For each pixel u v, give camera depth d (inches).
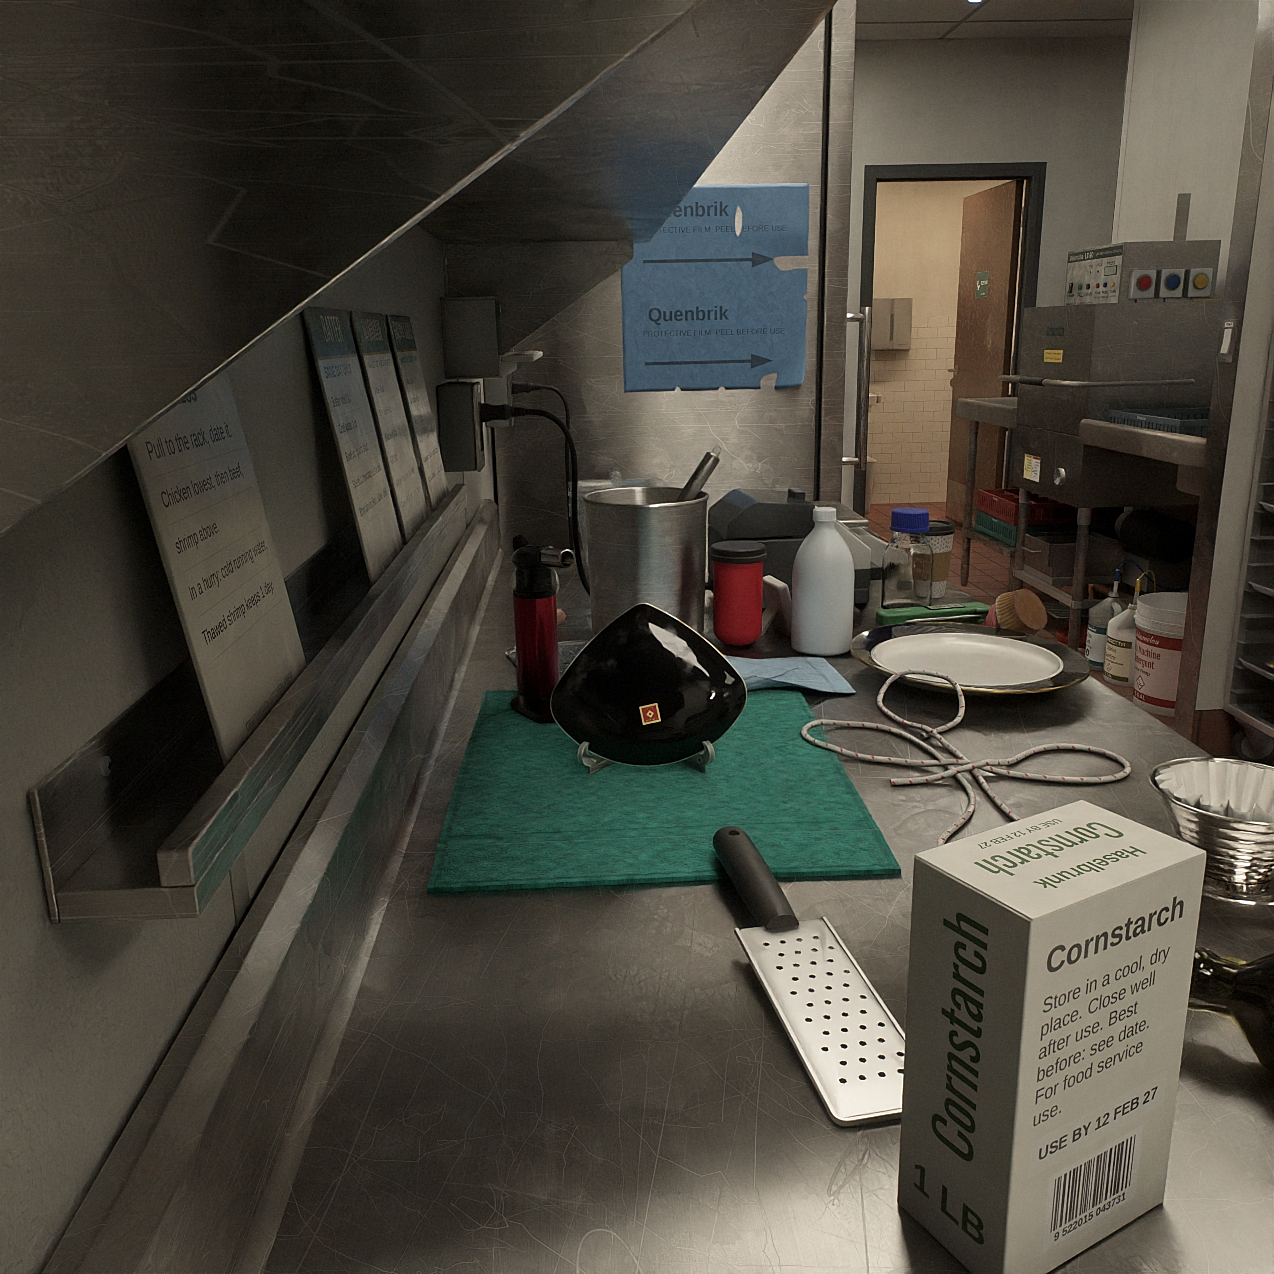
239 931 21.73
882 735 42.39
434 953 28.04
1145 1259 18.51
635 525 53.30
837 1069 23.02
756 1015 25.23
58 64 8.68
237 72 8.75
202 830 15.20
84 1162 15.66
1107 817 19.14
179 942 19.42
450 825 34.98
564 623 59.83
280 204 9.02
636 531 53.37
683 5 8.78
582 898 30.61
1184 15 179.90
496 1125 21.90
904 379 315.74
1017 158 236.77
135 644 17.94
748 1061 23.65
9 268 9.05
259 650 20.81
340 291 34.42
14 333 9.18
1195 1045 23.92
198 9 8.62
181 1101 17.10
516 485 91.00
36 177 8.88
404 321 45.99
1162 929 17.70
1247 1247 18.72
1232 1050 23.73
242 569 20.71
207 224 9.03
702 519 54.98
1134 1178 18.97
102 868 15.35
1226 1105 22.08
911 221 304.72
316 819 26.71
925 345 313.52
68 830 15.13
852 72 84.14
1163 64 186.57
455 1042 24.50
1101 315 156.68
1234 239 118.61
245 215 9.03
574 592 66.99
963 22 217.69
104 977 16.45
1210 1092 22.46
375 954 28.06
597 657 38.67
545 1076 23.31
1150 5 190.22
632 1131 21.66
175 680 19.19
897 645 52.61
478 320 59.54
